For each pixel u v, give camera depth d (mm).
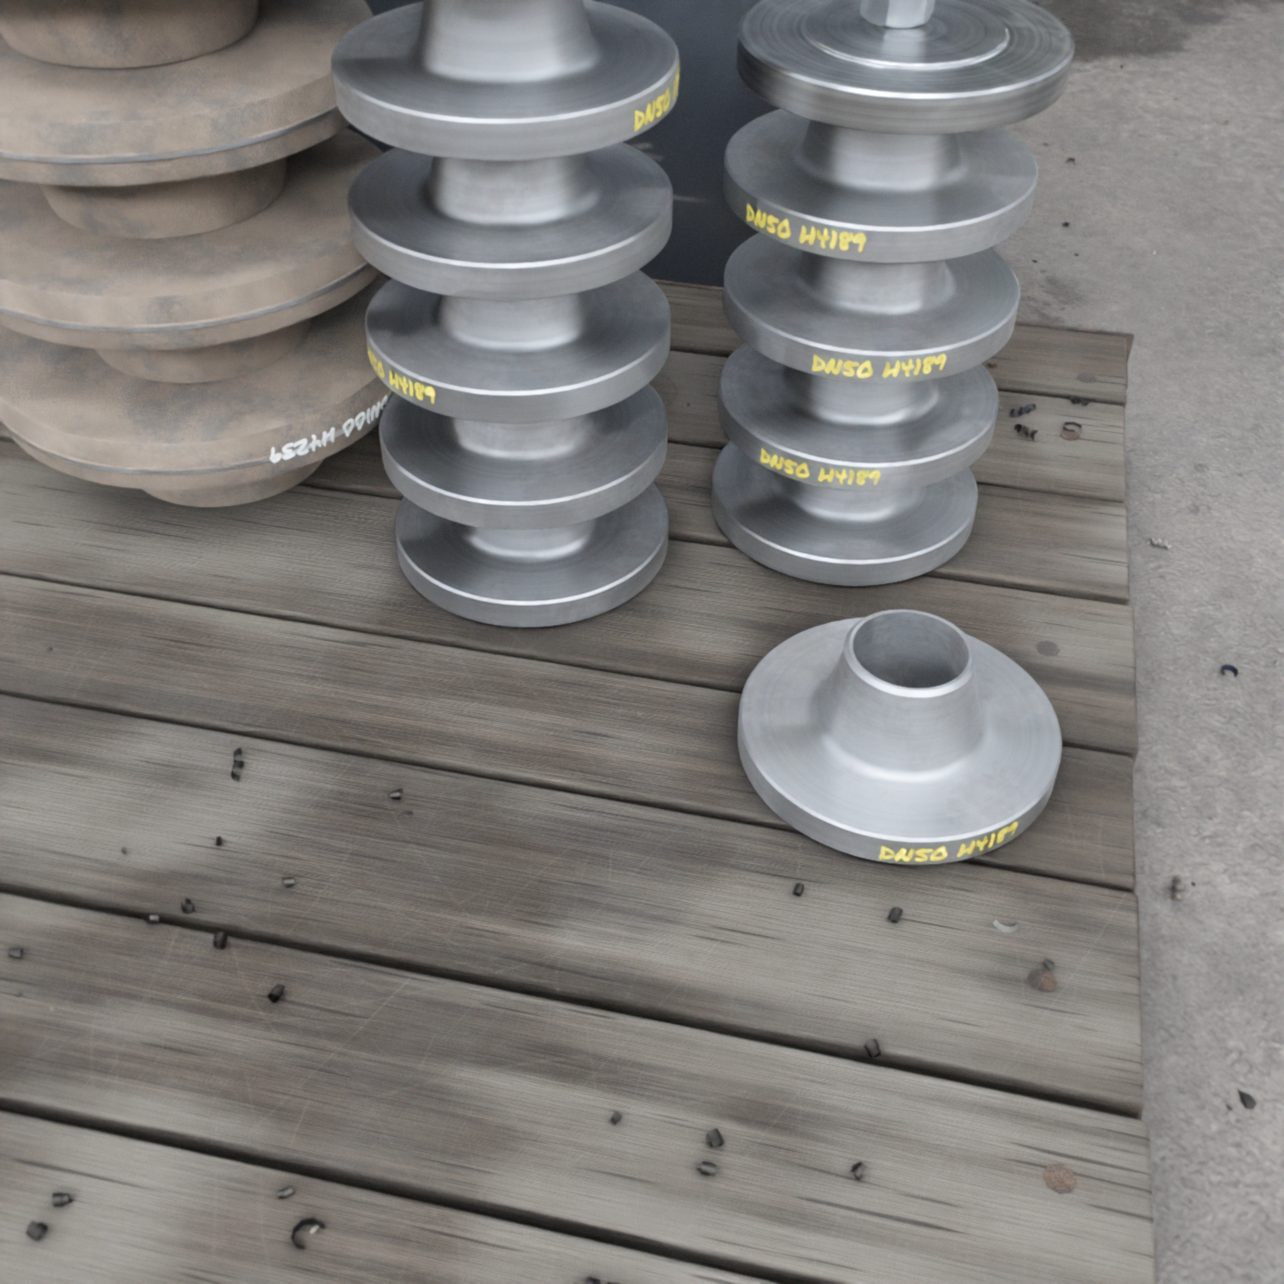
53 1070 583
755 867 662
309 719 729
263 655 764
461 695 743
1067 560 829
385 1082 579
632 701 741
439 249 652
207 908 642
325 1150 558
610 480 741
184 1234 533
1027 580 816
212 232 756
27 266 726
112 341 721
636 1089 578
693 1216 539
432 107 608
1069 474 893
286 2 766
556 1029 598
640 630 782
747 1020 602
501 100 614
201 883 653
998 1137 564
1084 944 632
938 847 653
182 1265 525
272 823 679
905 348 716
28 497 866
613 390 702
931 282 743
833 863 664
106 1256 527
